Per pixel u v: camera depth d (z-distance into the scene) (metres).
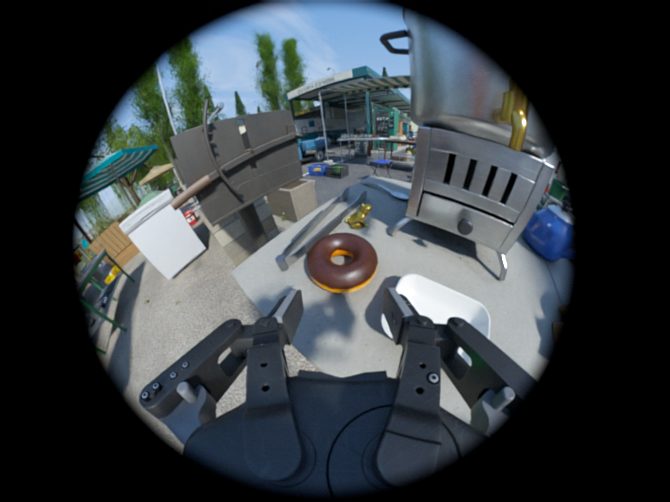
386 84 2.032
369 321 0.160
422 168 0.174
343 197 0.387
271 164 0.446
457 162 0.135
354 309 0.175
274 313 0.083
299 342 0.151
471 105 0.073
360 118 9.366
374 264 0.186
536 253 0.153
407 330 0.061
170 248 1.126
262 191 0.463
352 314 0.170
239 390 0.539
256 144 0.374
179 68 3.201
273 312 0.084
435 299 0.153
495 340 0.096
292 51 7.888
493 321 0.113
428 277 0.189
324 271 0.180
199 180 0.281
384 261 0.225
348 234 0.225
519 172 0.080
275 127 0.391
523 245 0.180
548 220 0.114
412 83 0.126
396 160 2.955
